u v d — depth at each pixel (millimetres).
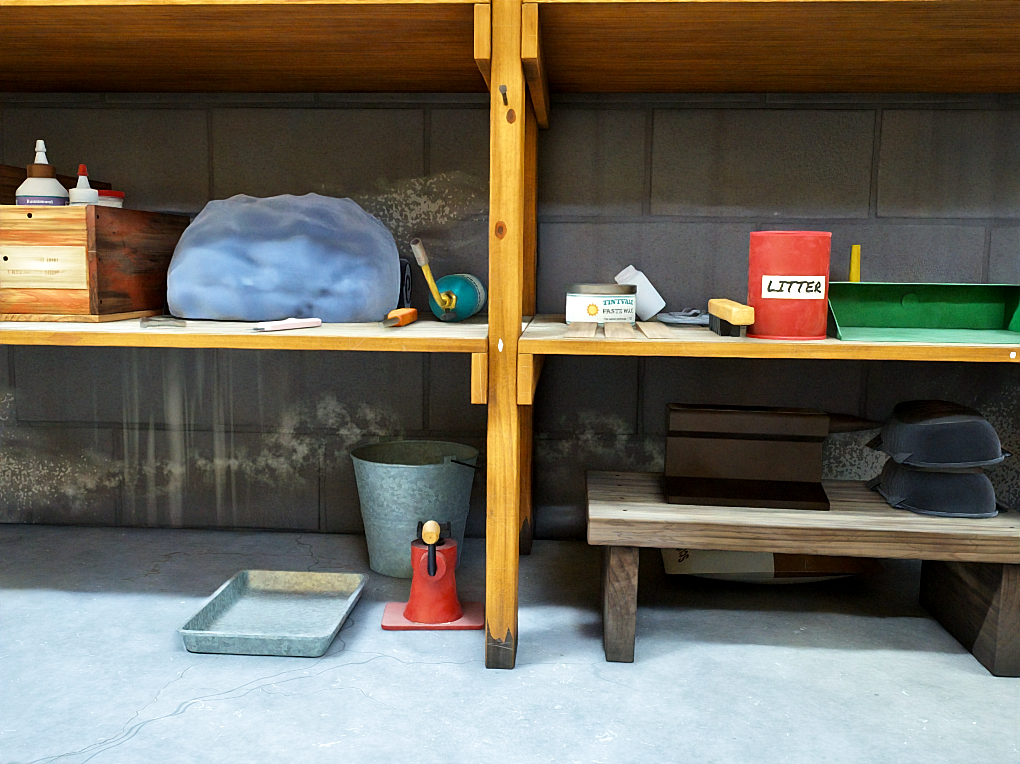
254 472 1895
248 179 1828
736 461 1388
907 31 1274
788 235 1212
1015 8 1155
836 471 1820
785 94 1747
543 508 1866
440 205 1811
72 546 1797
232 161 1826
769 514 1306
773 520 1276
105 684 1216
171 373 1883
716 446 1389
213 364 1878
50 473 1923
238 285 1425
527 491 1763
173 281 1475
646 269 1799
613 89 1721
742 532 1258
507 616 1266
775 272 1223
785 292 1220
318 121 1807
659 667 1287
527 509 1767
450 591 1429
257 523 1906
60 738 1078
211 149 1829
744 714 1155
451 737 1091
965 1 1128
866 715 1156
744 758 1052
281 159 1820
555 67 1534
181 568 1676
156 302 1581
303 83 1699
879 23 1234
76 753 1046
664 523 1263
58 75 1651
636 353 1197
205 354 1875
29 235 1388
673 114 1764
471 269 1821
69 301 1395
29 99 1839
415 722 1125
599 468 1850
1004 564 1251
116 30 1321
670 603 1532
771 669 1285
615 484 1460
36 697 1178
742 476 1388
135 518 1922
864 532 1248
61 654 1306
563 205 1797
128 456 1908
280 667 1273
